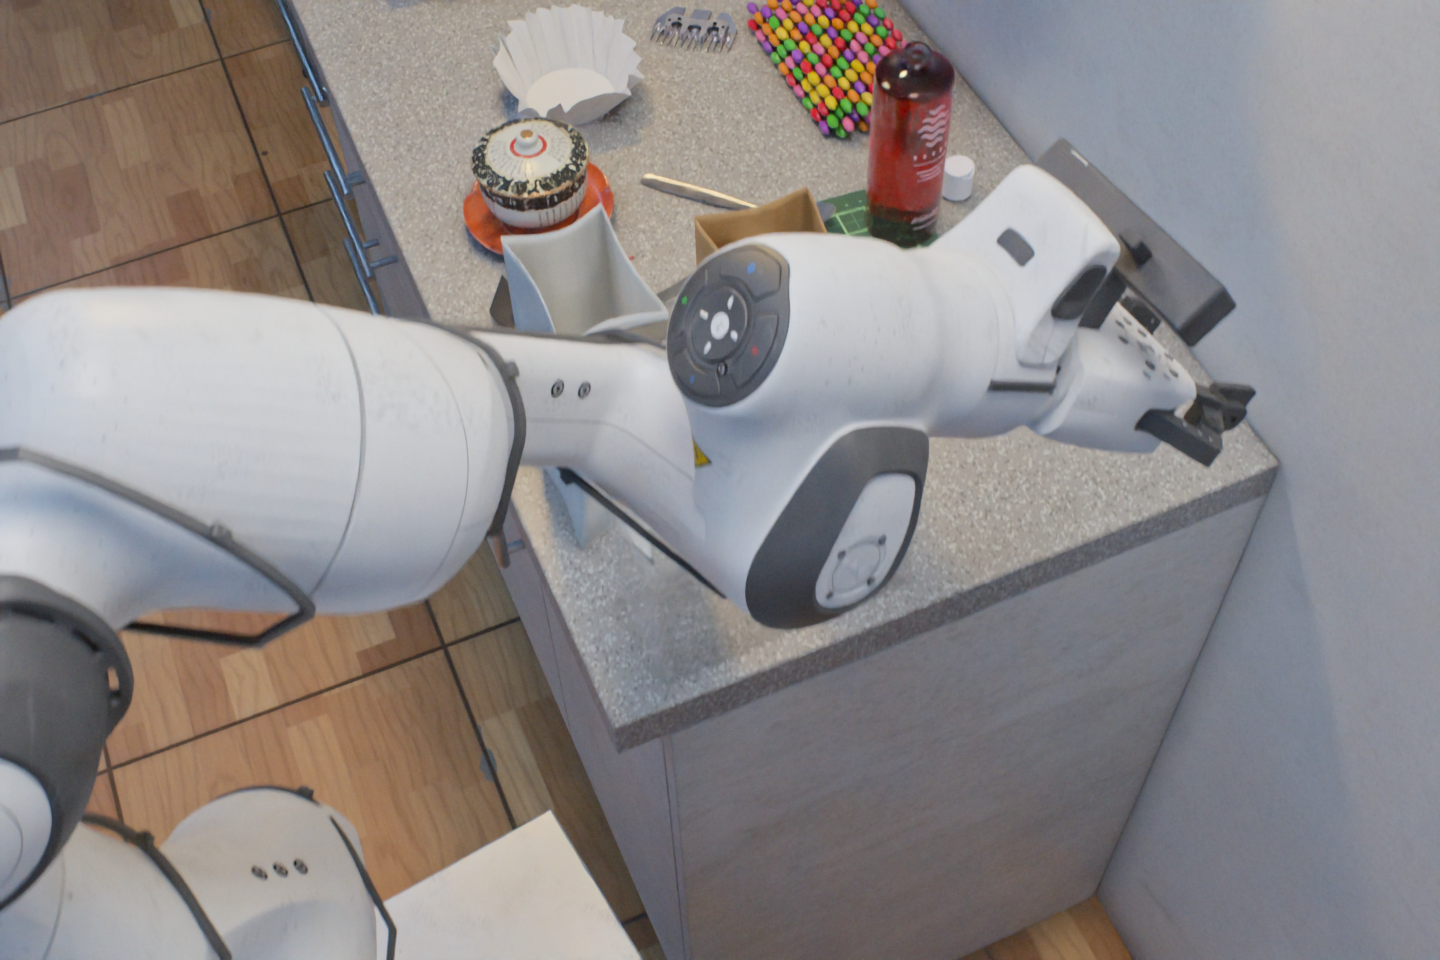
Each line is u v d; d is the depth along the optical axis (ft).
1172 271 2.433
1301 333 3.707
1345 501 3.762
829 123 4.669
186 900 2.111
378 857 6.337
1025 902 5.833
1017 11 4.449
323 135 5.949
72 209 8.684
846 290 2.153
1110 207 2.521
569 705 5.728
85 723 1.519
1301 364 3.748
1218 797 4.896
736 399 2.141
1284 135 3.517
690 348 2.202
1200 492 3.907
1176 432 2.638
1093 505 3.891
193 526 1.586
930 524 3.869
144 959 1.986
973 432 2.460
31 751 1.453
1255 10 3.461
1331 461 3.763
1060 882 5.829
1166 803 5.269
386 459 1.741
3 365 1.573
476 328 2.295
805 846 4.532
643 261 4.433
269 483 1.652
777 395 2.129
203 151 8.944
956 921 5.656
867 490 2.248
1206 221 3.924
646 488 2.454
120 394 1.565
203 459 1.607
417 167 4.693
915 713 4.158
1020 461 3.979
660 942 5.556
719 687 3.613
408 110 4.852
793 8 5.046
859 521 2.268
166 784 6.550
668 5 5.138
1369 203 3.323
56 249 8.496
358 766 6.586
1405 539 3.588
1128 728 4.909
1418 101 3.079
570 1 5.164
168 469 1.588
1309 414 3.785
